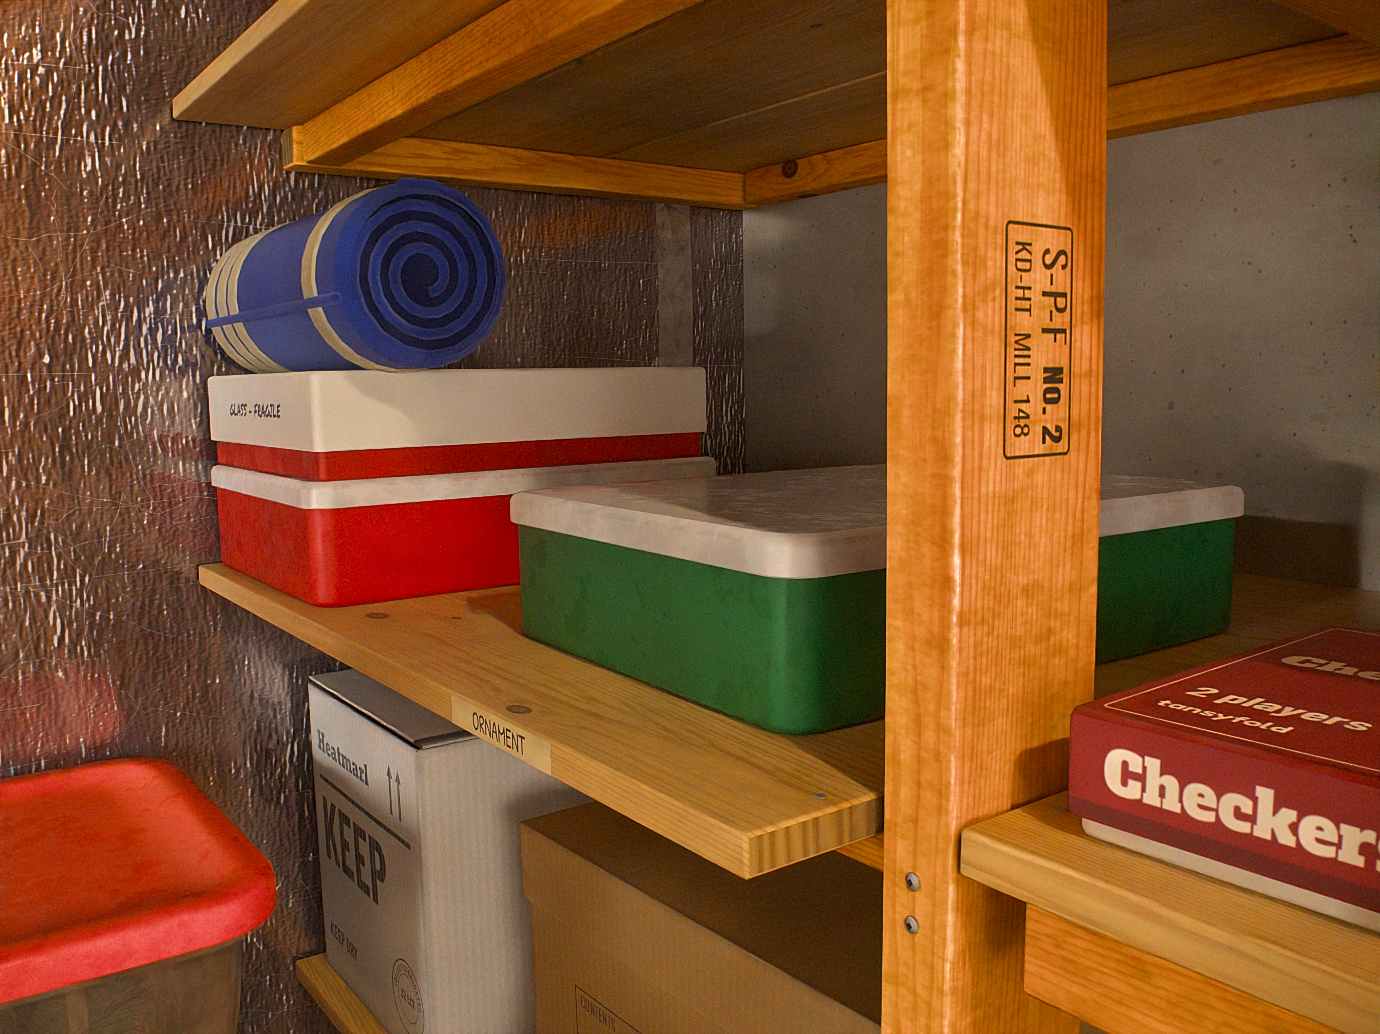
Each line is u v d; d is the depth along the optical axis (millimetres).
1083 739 403
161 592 1070
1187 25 795
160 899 759
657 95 991
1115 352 1030
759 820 434
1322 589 867
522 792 972
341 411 840
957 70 395
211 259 1070
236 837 848
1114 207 1017
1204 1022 352
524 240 1261
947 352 409
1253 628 740
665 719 566
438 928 936
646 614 620
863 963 641
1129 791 390
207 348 1075
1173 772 376
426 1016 947
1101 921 375
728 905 717
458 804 937
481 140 1163
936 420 416
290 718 1153
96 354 1019
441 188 809
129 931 704
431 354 814
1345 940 329
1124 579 655
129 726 1062
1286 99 852
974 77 397
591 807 888
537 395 938
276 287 879
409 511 882
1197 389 969
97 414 1024
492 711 587
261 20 801
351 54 844
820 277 1332
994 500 422
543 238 1274
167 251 1046
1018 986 459
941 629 422
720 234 1418
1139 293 1005
